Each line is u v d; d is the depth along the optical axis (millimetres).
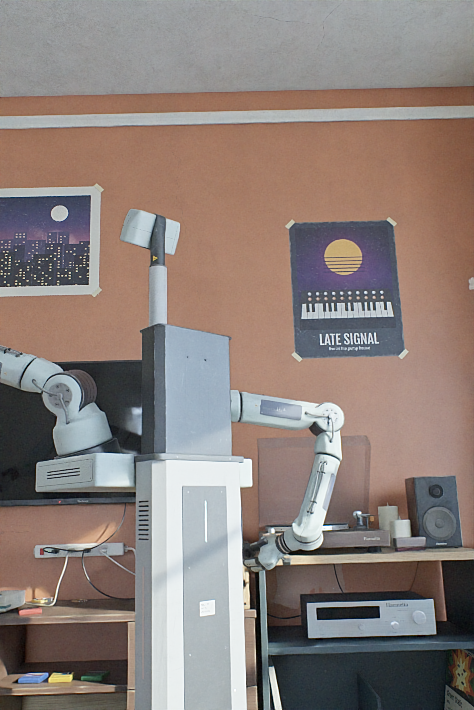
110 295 2837
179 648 1531
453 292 2846
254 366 2768
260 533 2358
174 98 3057
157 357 1686
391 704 2437
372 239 2898
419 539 2256
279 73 2949
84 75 2924
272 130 3021
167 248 2023
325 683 2452
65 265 2866
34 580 2570
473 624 2229
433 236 2905
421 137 3016
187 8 2553
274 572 2580
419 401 2737
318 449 2076
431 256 2883
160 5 2534
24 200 2935
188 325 2808
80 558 2589
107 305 2827
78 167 2975
